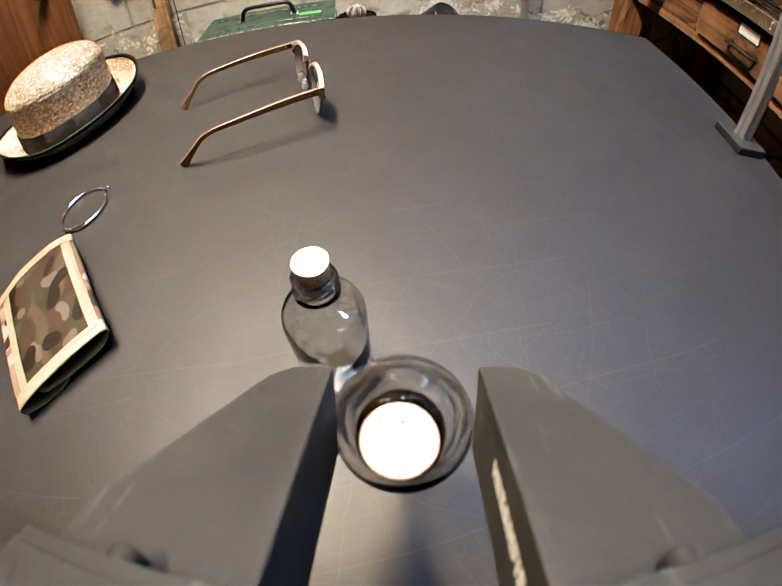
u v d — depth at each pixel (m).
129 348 0.257
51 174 0.387
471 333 0.262
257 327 0.266
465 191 0.333
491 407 0.088
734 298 0.271
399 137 0.376
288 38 0.535
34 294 0.257
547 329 0.262
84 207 0.344
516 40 0.522
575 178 0.344
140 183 0.357
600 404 0.232
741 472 0.195
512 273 0.287
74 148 0.414
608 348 0.253
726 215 0.325
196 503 0.057
